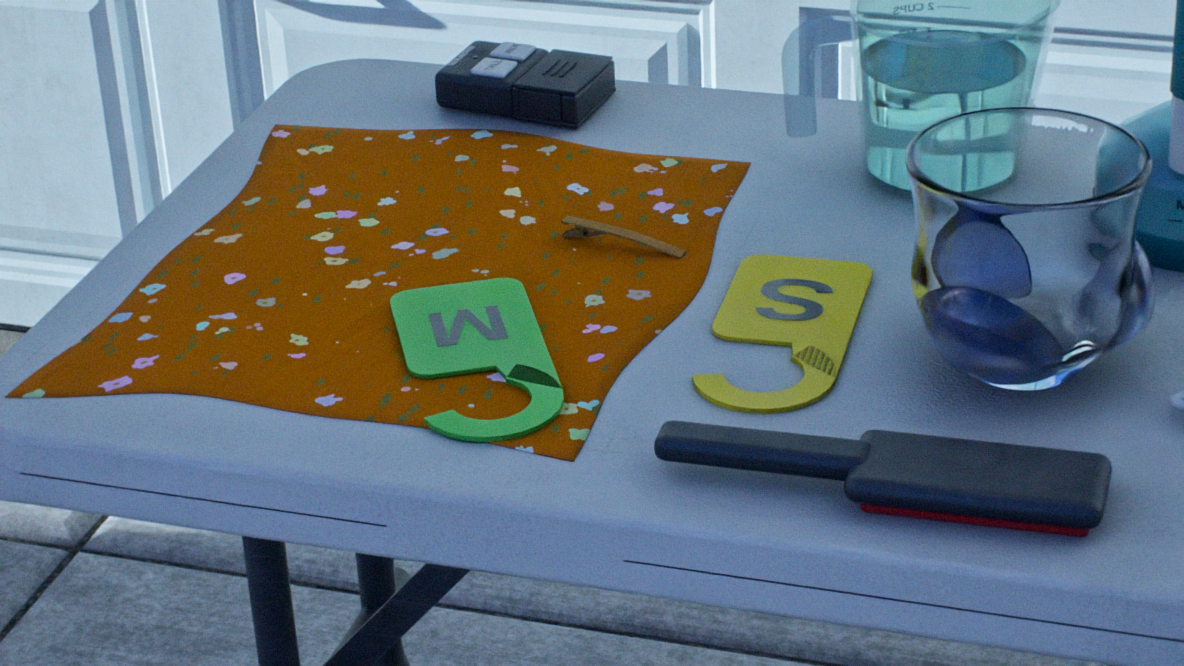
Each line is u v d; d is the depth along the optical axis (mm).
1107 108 2385
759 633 2366
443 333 1352
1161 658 1139
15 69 2751
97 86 2728
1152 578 1135
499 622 2396
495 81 1589
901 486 1175
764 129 1571
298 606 2433
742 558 1184
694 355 1329
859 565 1165
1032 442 1240
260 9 2623
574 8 2520
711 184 1504
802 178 1508
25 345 1370
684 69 2512
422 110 1619
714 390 1290
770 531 1181
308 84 1663
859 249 1425
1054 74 2389
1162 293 1365
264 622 1518
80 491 1291
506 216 1480
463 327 1357
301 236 1468
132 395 1317
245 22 2646
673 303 1377
